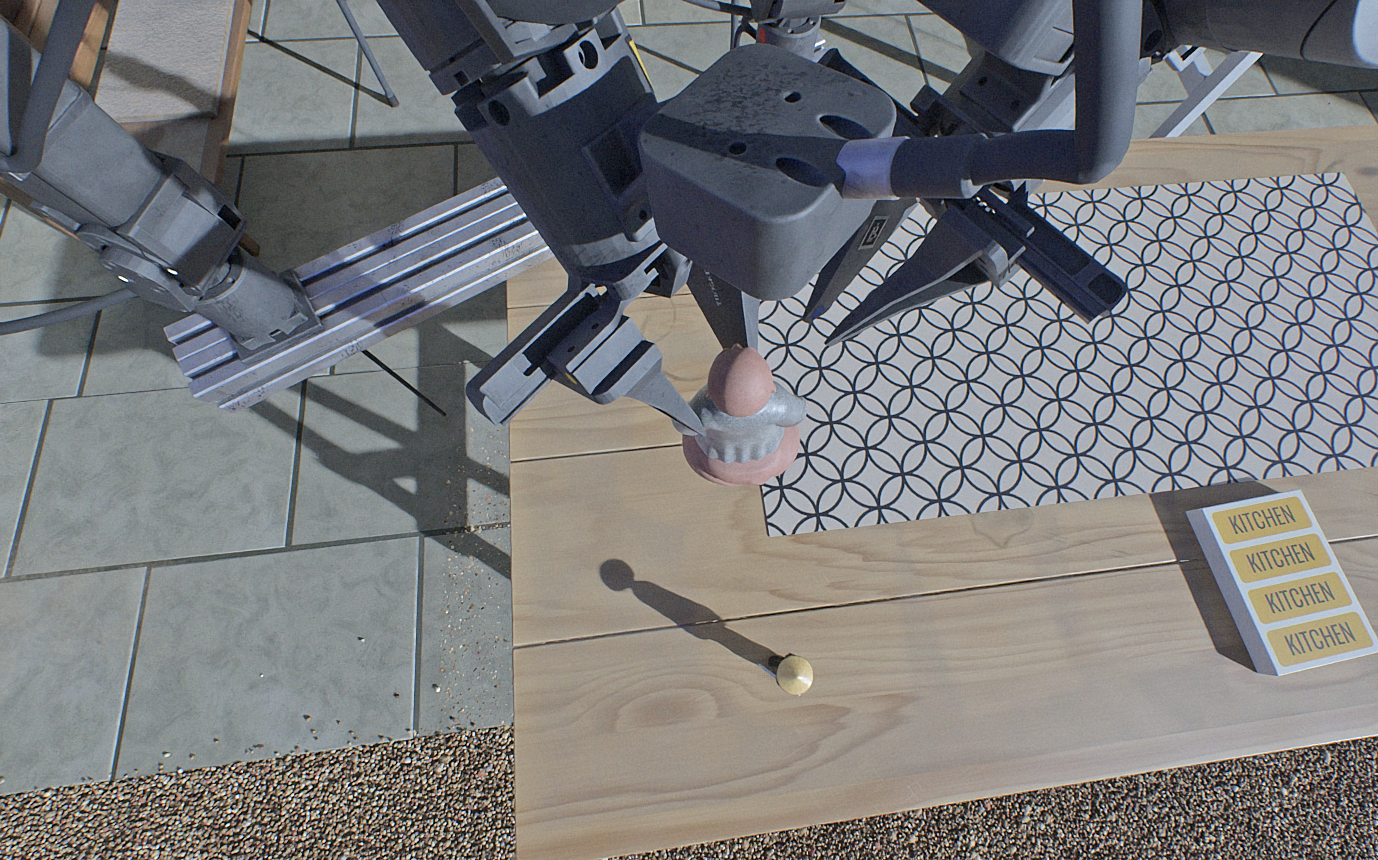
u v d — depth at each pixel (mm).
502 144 140
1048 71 144
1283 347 522
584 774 391
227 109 1322
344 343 464
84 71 964
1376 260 557
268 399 1256
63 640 1090
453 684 1098
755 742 402
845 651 424
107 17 1017
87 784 1026
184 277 326
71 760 1030
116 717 1054
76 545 1145
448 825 1028
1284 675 433
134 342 1284
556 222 158
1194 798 1102
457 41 121
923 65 1660
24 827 998
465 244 472
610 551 439
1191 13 158
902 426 480
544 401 474
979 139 86
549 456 460
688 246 124
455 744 1068
